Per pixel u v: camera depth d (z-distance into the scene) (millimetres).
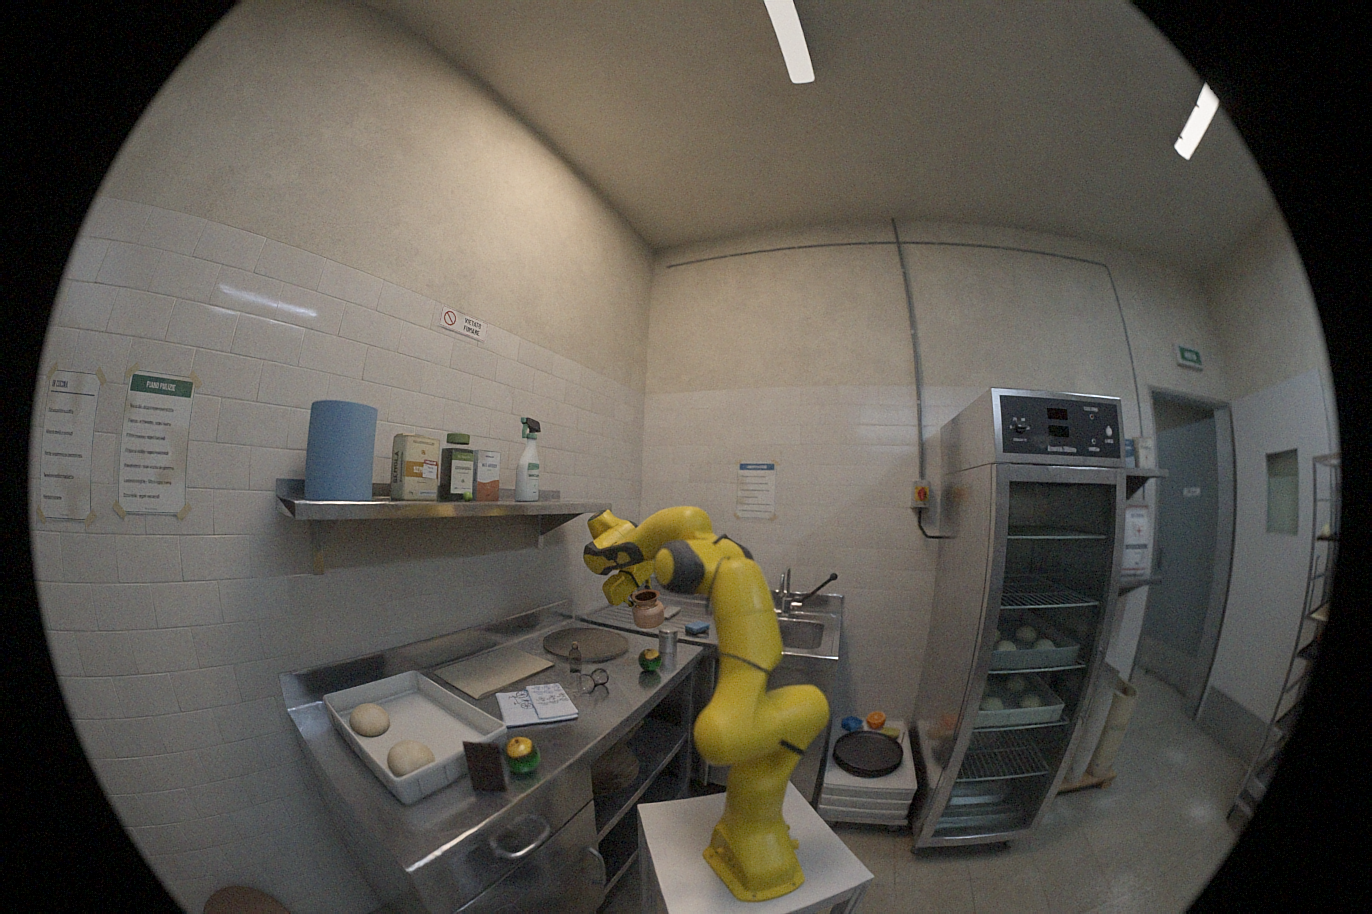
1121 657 1153
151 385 255
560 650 1315
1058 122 637
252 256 440
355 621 805
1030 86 552
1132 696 847
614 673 1188
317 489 601
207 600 407
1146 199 645
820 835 605
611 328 1972
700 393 2203
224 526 473
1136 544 1063
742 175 1609
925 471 1730
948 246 1652
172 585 317
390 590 924
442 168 903
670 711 1572
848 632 1844
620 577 1192
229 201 311
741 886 476
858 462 1865
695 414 2210
